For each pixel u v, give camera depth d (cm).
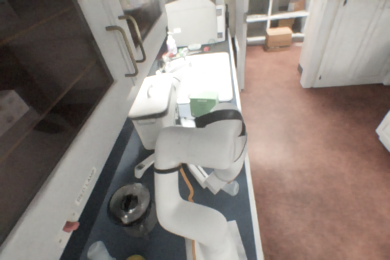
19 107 31.8
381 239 135.1
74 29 40.2
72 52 43.7
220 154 38.1
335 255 132.1
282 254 136.4
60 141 37.0
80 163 30.5
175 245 70.2
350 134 201.5
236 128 43.1
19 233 21.2
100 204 84.0
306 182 171.2
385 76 246.4
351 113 222.0
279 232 146.3
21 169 33.1
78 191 30.5
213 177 70.1
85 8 33.6
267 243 142.2
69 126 39.9
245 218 73.6
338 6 201.4
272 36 334.9
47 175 26.5
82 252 72.5
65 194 27.4
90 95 47.8
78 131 32.5
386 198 153.5
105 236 75.6
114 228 77.3
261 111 244.0
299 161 186.9
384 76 246.5
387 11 198.2
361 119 213.8
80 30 40.3
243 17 219.5
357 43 220.7
